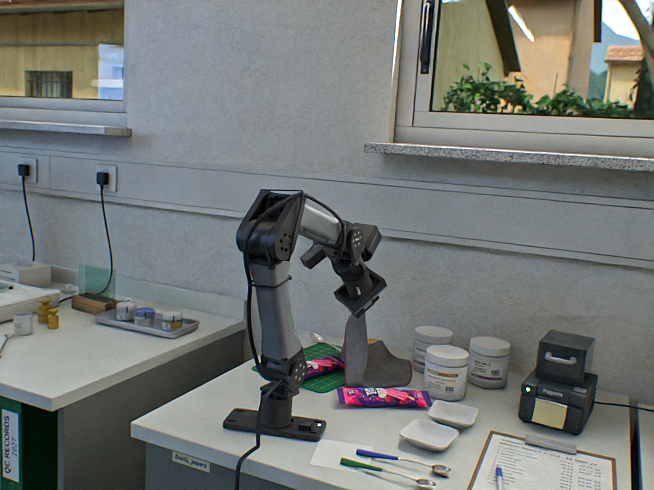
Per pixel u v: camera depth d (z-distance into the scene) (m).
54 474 1.516
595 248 1.462
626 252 1.435
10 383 1.327
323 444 1.142
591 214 1.458
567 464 1.119
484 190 1.555
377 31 1.671
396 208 1.656
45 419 1.469
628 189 1.460
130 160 2.016
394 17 1.648
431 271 1.681
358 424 1.238
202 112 1.933
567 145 1.547
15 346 1.552
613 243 1.445
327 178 1.731
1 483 1.457
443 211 1.604
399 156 1.684
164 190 1.972
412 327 1.722
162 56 1.973
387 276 1.736
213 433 1.161
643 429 1.301
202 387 1.372
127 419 1.483
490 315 1.628
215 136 1.923
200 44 1.909
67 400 1.306
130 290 2.085
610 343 1.513
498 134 1.613
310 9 1.745
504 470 1.083
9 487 1.448
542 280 1.563
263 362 1.182
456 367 1.373
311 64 1.762
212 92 1.910
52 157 2.159
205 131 1.936
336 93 1.740
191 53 1.926
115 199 2.060
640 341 1.485
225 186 1.874
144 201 2.010
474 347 1.484
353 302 1.404
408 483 1.030
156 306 1.998
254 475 1.077
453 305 1.666
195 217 1.988
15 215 2.332
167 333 1.680
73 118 2.218
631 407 1.412
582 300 1.529
